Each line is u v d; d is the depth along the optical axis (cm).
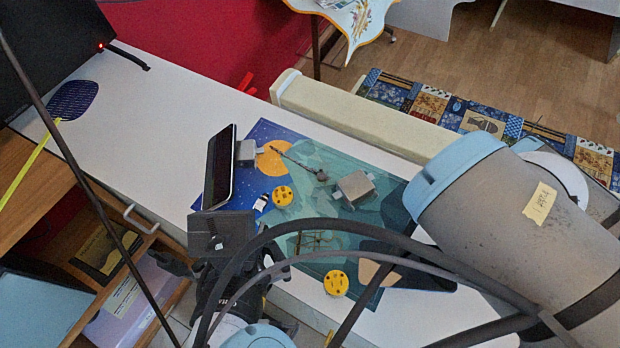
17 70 49.9
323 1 117.0
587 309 14.9
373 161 59.5
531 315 15.1
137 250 87.7
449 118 105.7
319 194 56.6
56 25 61.8
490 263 17.4
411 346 44.6
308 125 64.3
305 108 64.0
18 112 62.2
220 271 36.2
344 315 46.9
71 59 66.6
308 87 66.5
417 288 47.3
